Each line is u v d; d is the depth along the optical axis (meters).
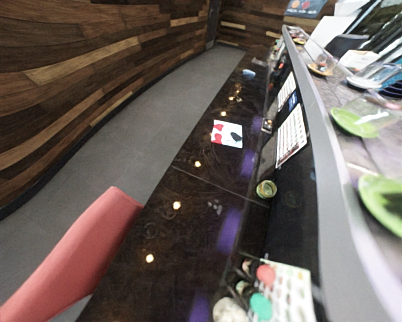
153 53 1.903
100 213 0.383
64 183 1.202
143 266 0.391
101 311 0.315
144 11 1.382
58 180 1.211
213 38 3.735
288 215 0.405
